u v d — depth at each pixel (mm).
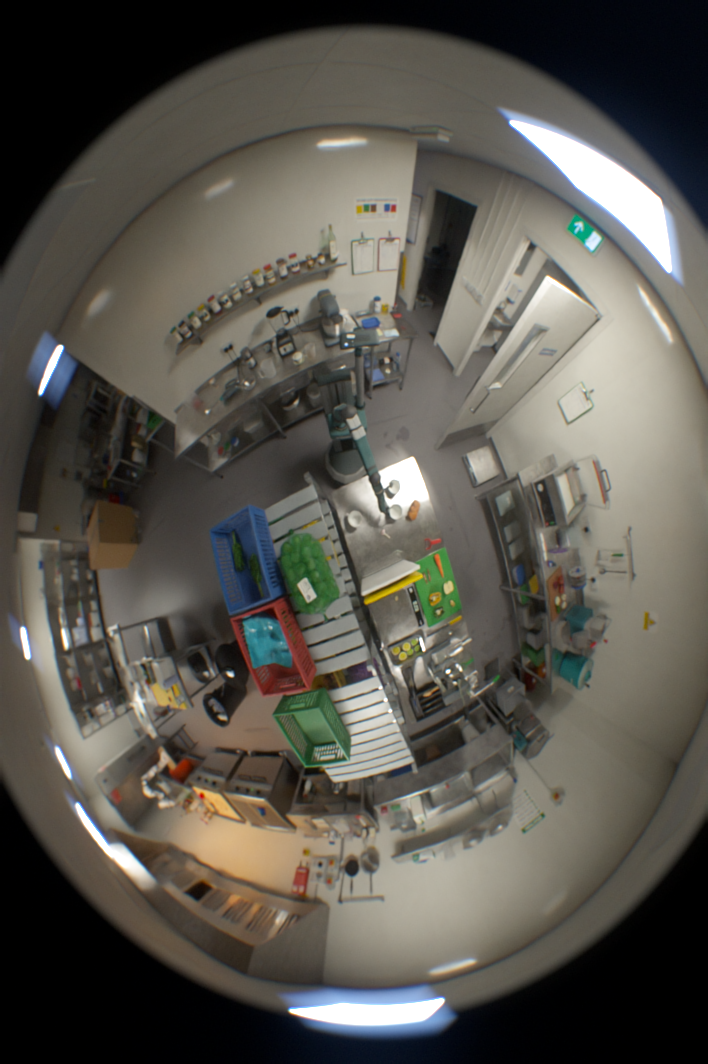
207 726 1883
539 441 1475
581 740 666
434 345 2503
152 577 2135
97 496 1571
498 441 2146
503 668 2034
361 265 1040
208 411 1386
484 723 1764
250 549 916
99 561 1365
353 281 1198
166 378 1035
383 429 2336
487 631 2098
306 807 1102
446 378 2432
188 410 1442
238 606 815
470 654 1231
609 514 817
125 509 2029
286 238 637
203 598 2127
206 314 779
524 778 823
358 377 1063
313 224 603
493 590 2149
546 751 909
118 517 1807
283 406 2049
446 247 2039
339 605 906
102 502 1455
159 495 2276
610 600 835
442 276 2789
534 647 1652
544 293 358
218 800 940
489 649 2072
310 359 1462
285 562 777
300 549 848
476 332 1616
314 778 1617
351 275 1131
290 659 862
